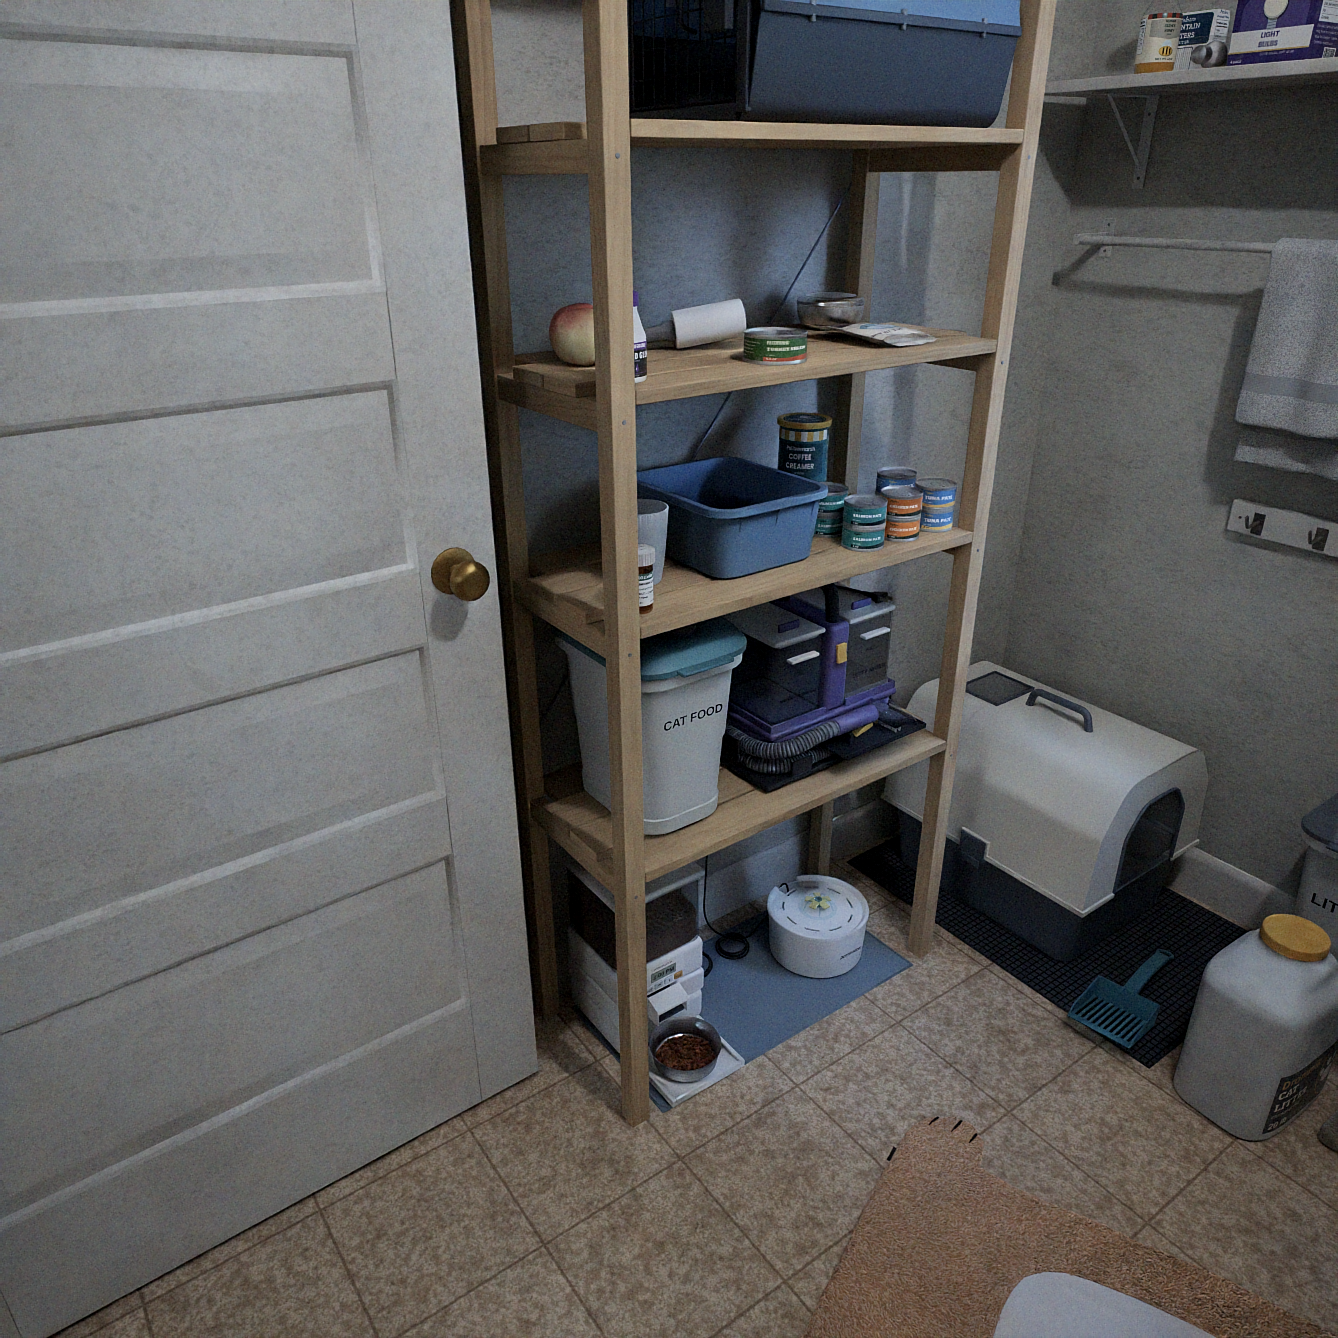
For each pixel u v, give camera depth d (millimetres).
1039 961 2036
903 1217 1530
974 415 1610
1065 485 2231
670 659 1419
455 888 1537
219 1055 1392
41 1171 1295
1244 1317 1392
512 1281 1460
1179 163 1870
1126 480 2112
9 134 928
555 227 1441
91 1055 1281
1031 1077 1782
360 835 1404
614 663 1338
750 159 1587
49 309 991
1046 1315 1397
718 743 1564
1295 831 2013
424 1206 1568
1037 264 2062
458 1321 1410
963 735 2104
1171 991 1959
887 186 1765
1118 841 1896
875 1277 1448
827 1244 1507
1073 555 2259
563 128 1126
